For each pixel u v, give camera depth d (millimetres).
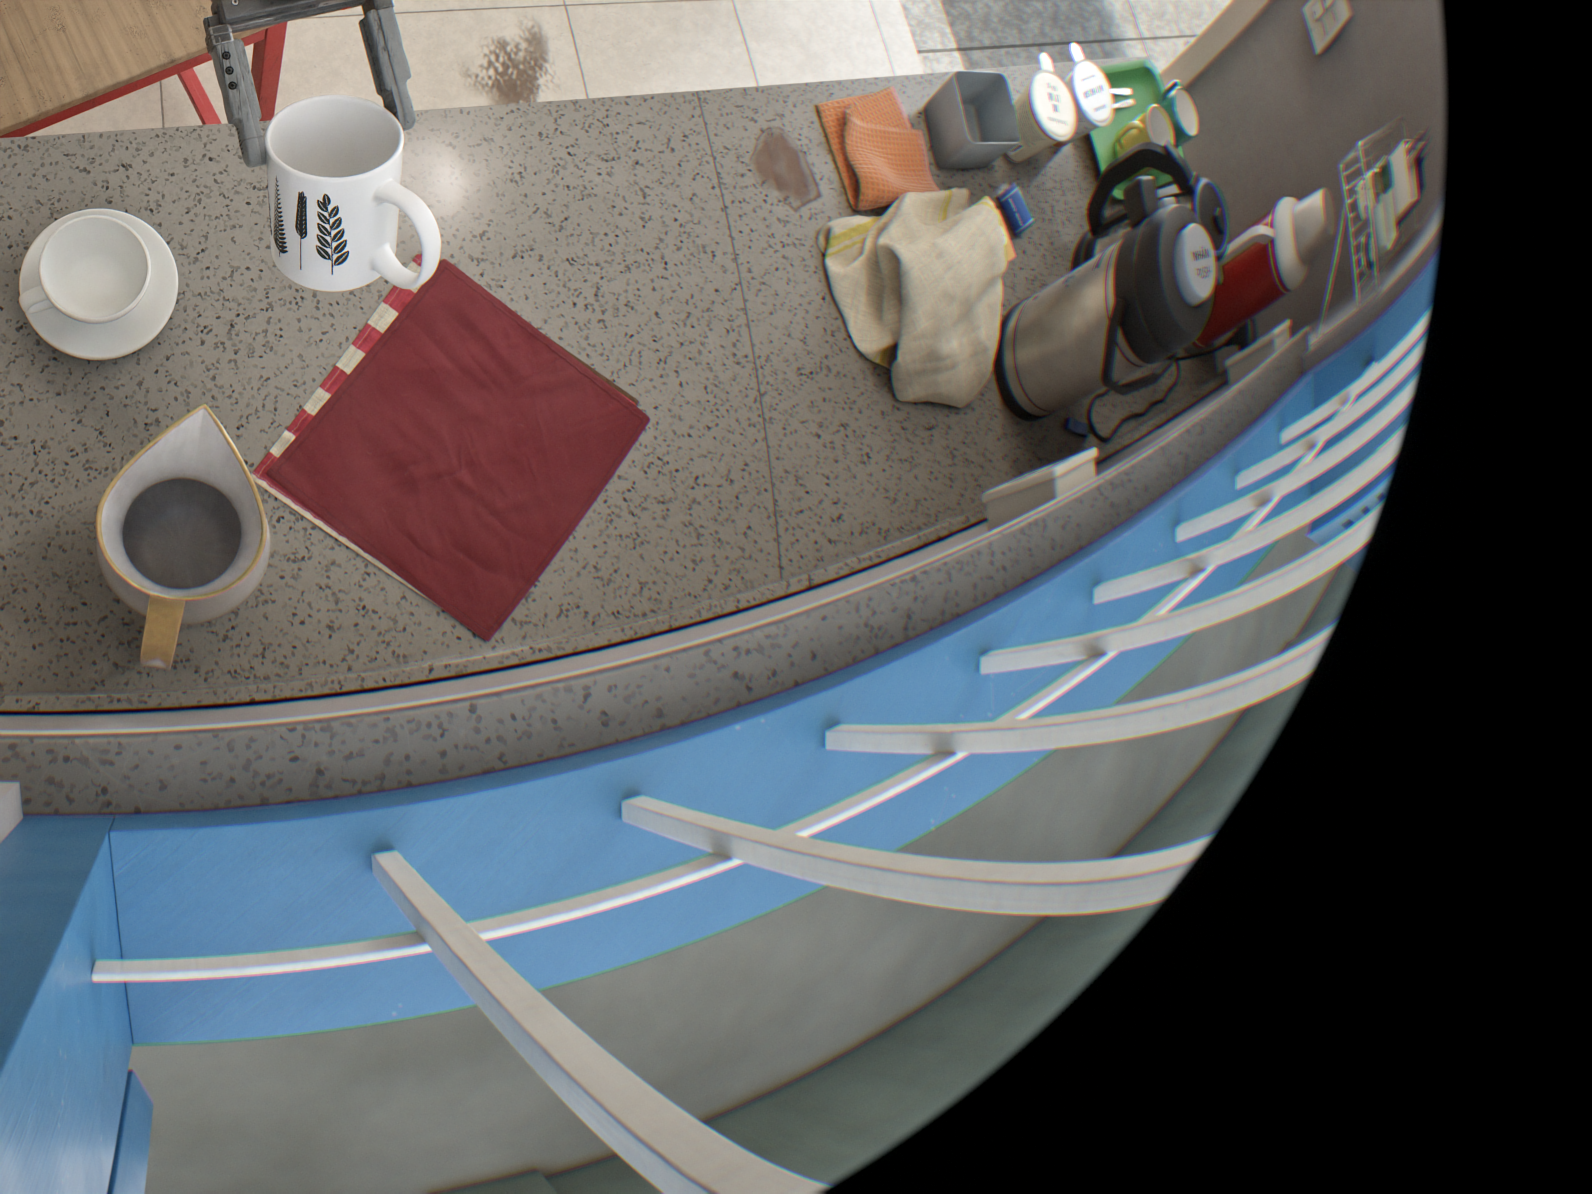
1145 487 484
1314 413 376
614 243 1068
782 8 2160
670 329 1027
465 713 479
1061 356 852
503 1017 192
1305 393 441
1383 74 522
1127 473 492
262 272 1061
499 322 1033
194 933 394
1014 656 386
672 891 387
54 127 2051
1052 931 941
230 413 1004
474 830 415
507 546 939
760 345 1015
